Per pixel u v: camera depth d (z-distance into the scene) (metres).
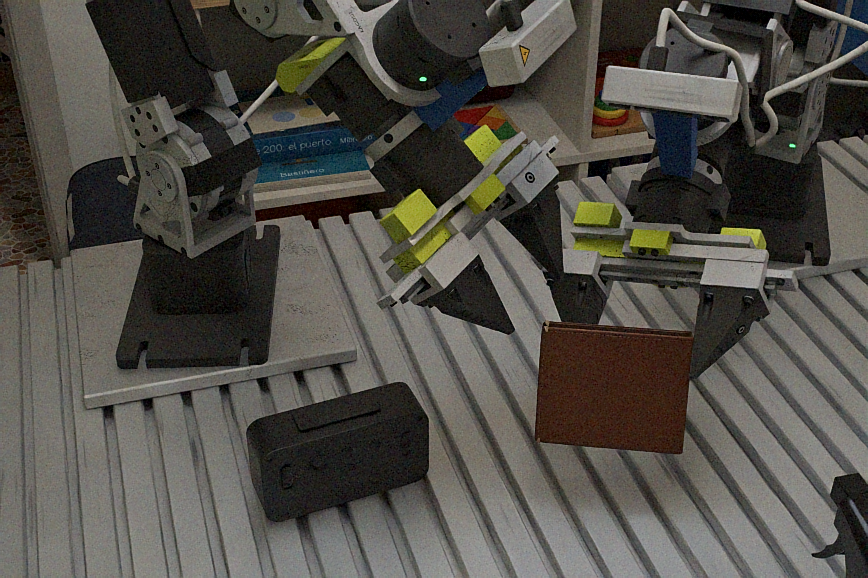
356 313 1.107
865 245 1.168
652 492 0.914
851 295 1.127
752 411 0.989
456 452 0.954
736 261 0.846
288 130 1.968
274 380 1.021
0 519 0.888
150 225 1.028
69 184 2.087
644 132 2.098
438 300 0.807
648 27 2.308
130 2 0.931
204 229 1.030
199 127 0.972
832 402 1.008
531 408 0.992
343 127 1.977
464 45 0.744
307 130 1.968
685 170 0.880
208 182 0.963
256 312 1.060
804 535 0.876
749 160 1.159
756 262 0.838
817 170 1.269
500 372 1.032
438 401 0.999
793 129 1.147
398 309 1.106
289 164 1.966
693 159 0.878
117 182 2.028
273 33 0.808
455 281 0.798
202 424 0.975
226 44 2.087
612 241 0.910
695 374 0.845
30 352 1.054
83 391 0.987
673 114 0.807
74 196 2.032
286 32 0.797
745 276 0.837
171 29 0.960
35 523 0.902
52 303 1.113
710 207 0.889
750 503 0.903
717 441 0.959
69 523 0.887
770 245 1.150
